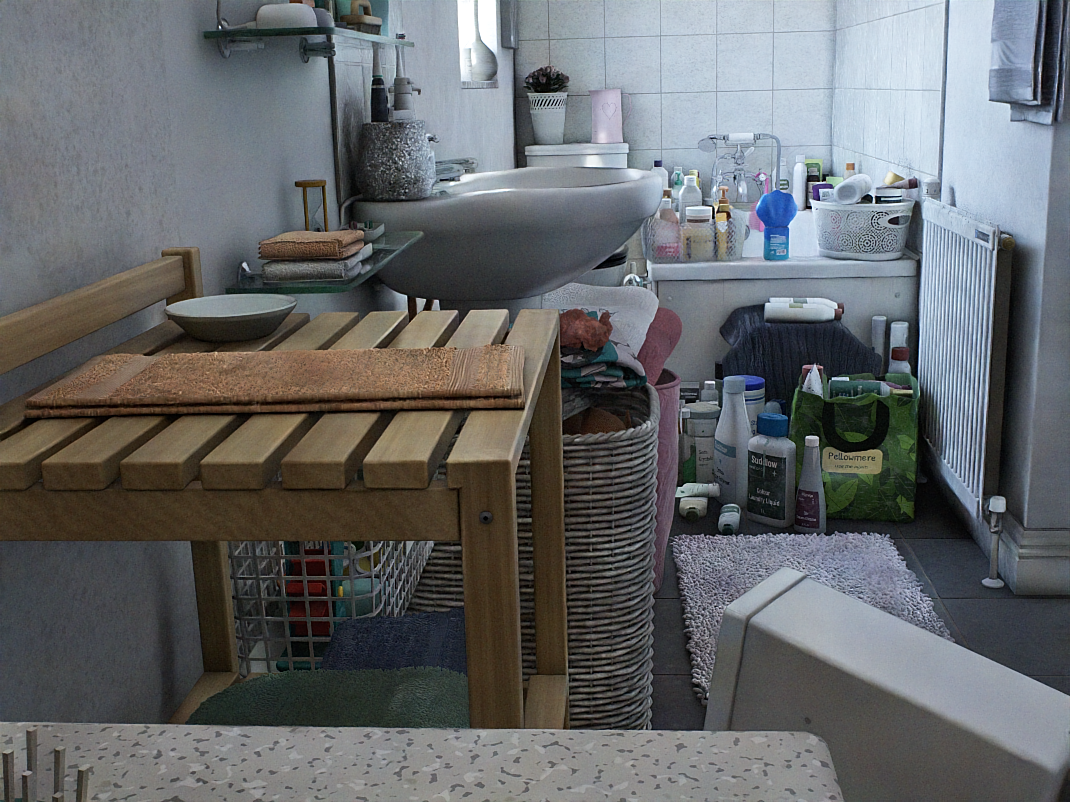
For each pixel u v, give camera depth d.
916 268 3.277
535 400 0.809
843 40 4.396
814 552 2.645
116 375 0.819
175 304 1.009
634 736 0.267
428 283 1.989
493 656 0.672
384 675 0.903
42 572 0.919
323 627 1.321
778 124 4.662
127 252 1.082
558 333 1.065
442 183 2.208
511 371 0.793
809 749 0.260
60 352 0.953
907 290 3.300
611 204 1.919
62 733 0.275
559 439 1.086
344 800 0.246
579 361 1.781
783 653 1.337
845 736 1.312
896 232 3.257
